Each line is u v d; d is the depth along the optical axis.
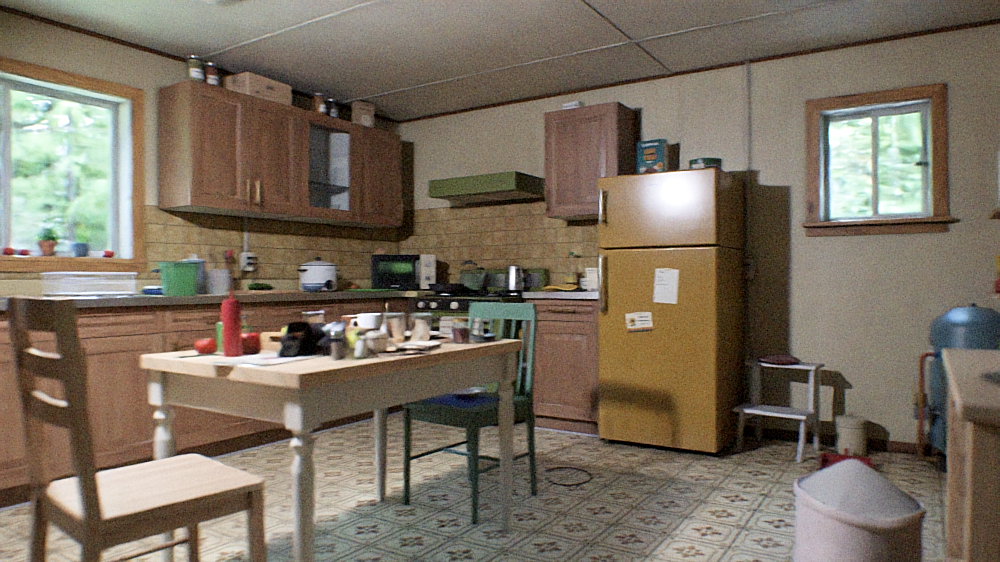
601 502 2.914
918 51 3.621
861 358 3.797
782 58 4.010
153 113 3.869
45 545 1.673
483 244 5.222
